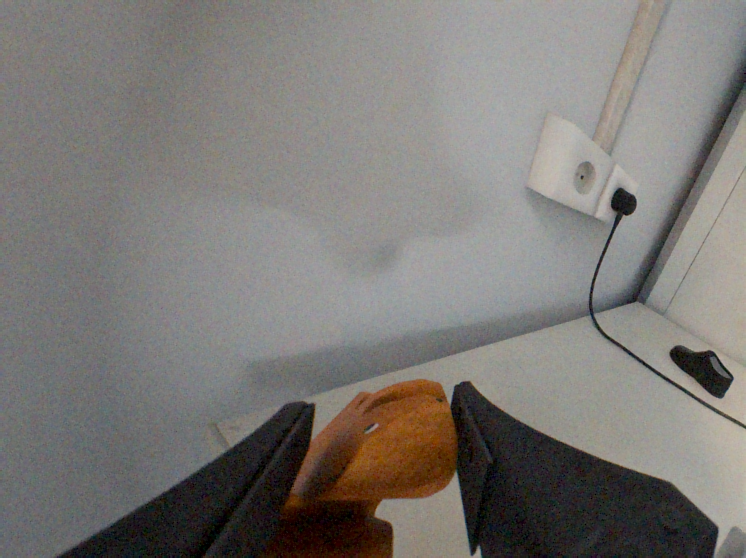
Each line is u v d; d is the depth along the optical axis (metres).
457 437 0.064
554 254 0.371
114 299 0.118
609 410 0.268
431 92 0.171
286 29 0.118
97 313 0.116
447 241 0.232
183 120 0.110
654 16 0.278
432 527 0.131
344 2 0.127
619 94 0.295
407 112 0.166
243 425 0.132
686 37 0.367
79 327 0.114
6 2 0.079
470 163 0.214
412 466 0.053
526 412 0.219
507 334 0.376
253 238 0.141
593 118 0.300
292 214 0.148
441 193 0.207
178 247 0.124
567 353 0.324
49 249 0.101
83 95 0.093
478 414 0.062
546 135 0.252
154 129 0.106
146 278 0.121
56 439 0.123
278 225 0.146
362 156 0.160
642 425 0.271
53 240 0.101
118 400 0.132
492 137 0.218
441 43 0.163
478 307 0.303
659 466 0.234
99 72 0.093
